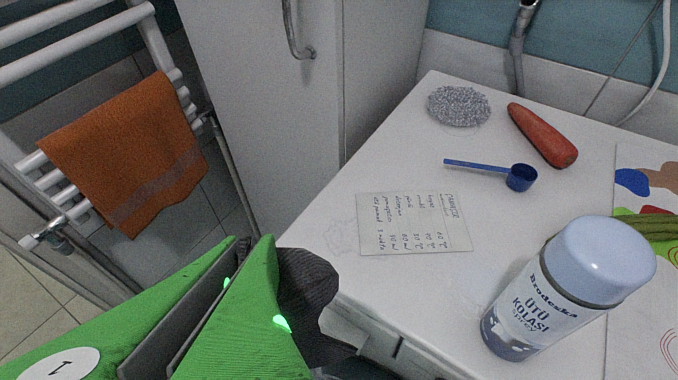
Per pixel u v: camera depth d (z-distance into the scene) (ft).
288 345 0.199
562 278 0.808
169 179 2.494
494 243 1.510
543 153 1.774
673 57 1.726
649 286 1.360
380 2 1.700
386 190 1.714
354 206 1.660
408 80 2.526
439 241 1.519
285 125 2.205
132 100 2.073
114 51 2.165
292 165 2.500
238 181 3.394
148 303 0.256
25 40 1.788
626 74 1.882
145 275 3.221
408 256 1.485
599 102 2.048
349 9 1.504
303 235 1.568
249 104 2.282
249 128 2.497
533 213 1.601
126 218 2.402
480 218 1.593
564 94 2.128
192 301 0.280
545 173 1.747
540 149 1.790
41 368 0.189
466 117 1.991
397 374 1.895
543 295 0.879
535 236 1.525
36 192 2.143
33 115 1.957
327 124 1.956
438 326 1.301
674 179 1.685
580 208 1.609
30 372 0.187
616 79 1.925
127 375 0.197
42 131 2.028
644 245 0.748
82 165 1.984
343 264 1.472
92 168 2.039
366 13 1.636
